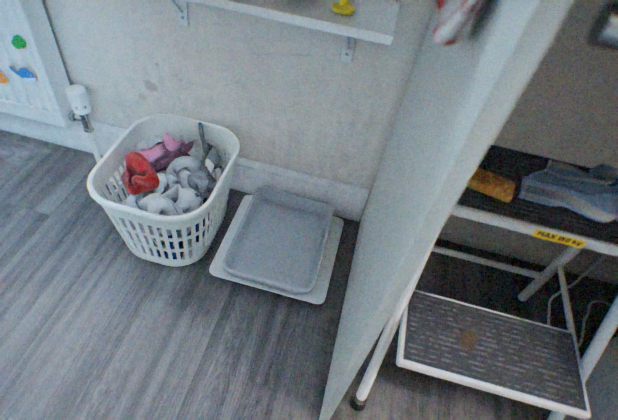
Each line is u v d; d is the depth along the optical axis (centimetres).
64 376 88.4
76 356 91.3
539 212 65.7
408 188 52.3
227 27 92.5
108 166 99.0
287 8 73.2
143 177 97.6
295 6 74.1
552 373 74.7
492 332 78.9
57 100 109.0
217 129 109.3
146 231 95.4
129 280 104.5
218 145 118.6
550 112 88.3
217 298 103.7
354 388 92.8
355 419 88.7
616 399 77.6
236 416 86.7
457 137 34.3
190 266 108.9
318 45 90.3
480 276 116.2
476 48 36.0
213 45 96.5
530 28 25.1
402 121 81.2
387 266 52.4
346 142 106.9
